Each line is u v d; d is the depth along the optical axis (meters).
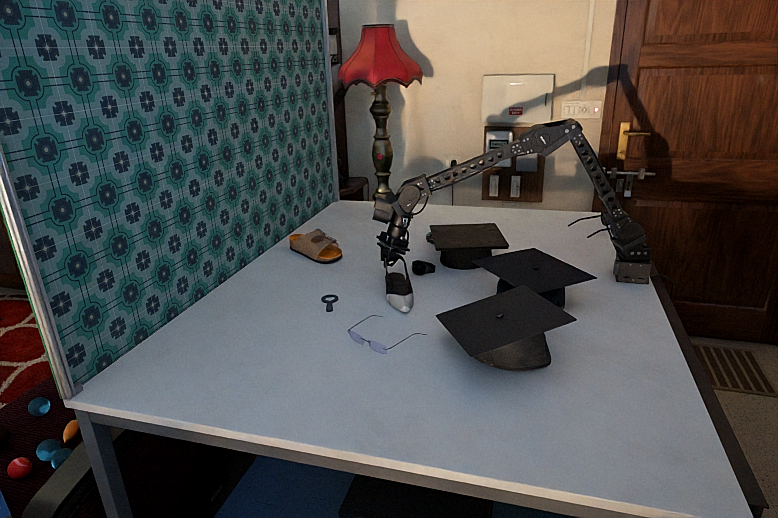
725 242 2.767
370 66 2.559
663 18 2.489
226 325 1.414
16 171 0.991
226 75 1.615
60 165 1.080
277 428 1.019
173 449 1.652
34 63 1.009
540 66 2.748
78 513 1.316
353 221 2.240
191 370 1.217
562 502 0.874
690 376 1.135
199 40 1.478
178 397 1.122
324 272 1.732
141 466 1.519
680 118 2.619
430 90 2.954
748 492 0.845
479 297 1.524
